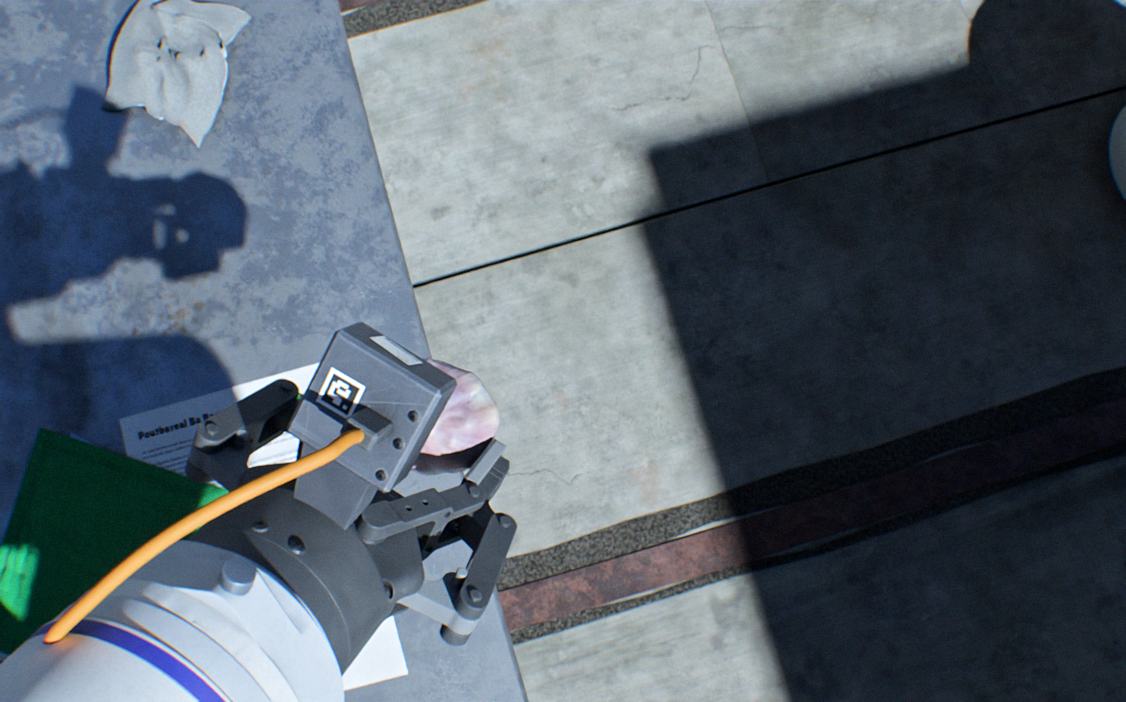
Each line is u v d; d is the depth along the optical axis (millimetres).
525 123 1829
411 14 1866
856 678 1664
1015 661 1665
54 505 862
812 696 1660
